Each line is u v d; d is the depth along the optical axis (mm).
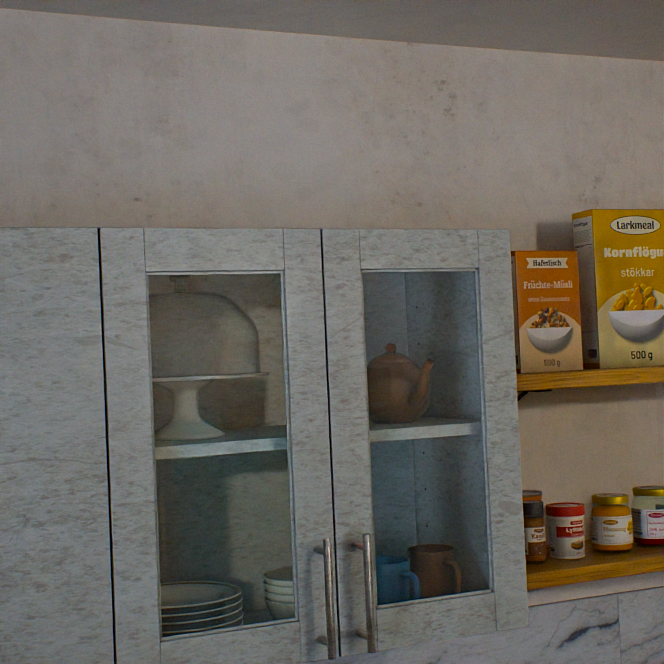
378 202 2228
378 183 2230
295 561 1775
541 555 2154
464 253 1913
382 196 2232
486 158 2333
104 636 1646
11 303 1608
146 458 1679
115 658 1658
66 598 1626
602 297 2259
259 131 2131
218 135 2098
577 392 2405
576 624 2373
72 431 1637
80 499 1638
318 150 2179
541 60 2395
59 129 1980
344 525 1806
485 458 1921
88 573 1640
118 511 1660
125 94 2029
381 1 1995
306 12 2039
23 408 1610
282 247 1779
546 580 2080
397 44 2257
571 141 2420
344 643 1800
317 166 2177
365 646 1814
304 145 2168
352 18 2088
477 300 1925
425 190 2272
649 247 2304
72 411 1638
